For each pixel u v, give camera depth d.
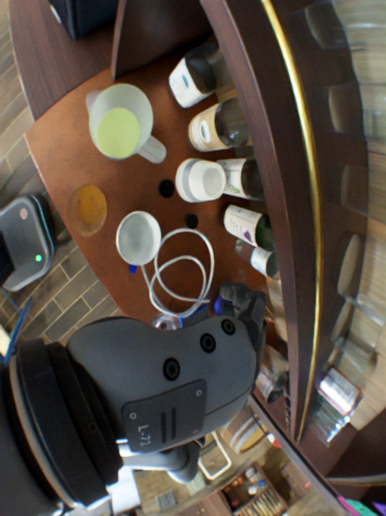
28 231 0.780
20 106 0.666
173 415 0.069
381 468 0.107
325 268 0.194
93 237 0.409
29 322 1.082
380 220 0.227
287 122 0.111
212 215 0.545
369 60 0.113
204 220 0.537
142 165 0.417
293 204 0.135
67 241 1.122
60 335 1.246
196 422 0.079
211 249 0.567
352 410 0.257
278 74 0.096
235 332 0.094
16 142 0.737
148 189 0.441
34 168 0.869
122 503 2.670
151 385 0.065
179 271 0.546
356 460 0.257
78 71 0.308
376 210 0.228
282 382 0.814
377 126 0.161
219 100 0.445
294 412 0.382
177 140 0.437
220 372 0.084
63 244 1.112
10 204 0.682
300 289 0.175
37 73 0.247
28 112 0.720
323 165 0.143
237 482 1.700
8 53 0.410
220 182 0.392
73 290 1.226
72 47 0.270
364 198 0.222
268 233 0.580
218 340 0.088
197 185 0.383
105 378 0.058
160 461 0.290
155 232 0.424
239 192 0.406
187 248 0.537
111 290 0.466
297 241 0.150
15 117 0.672
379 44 0.082
